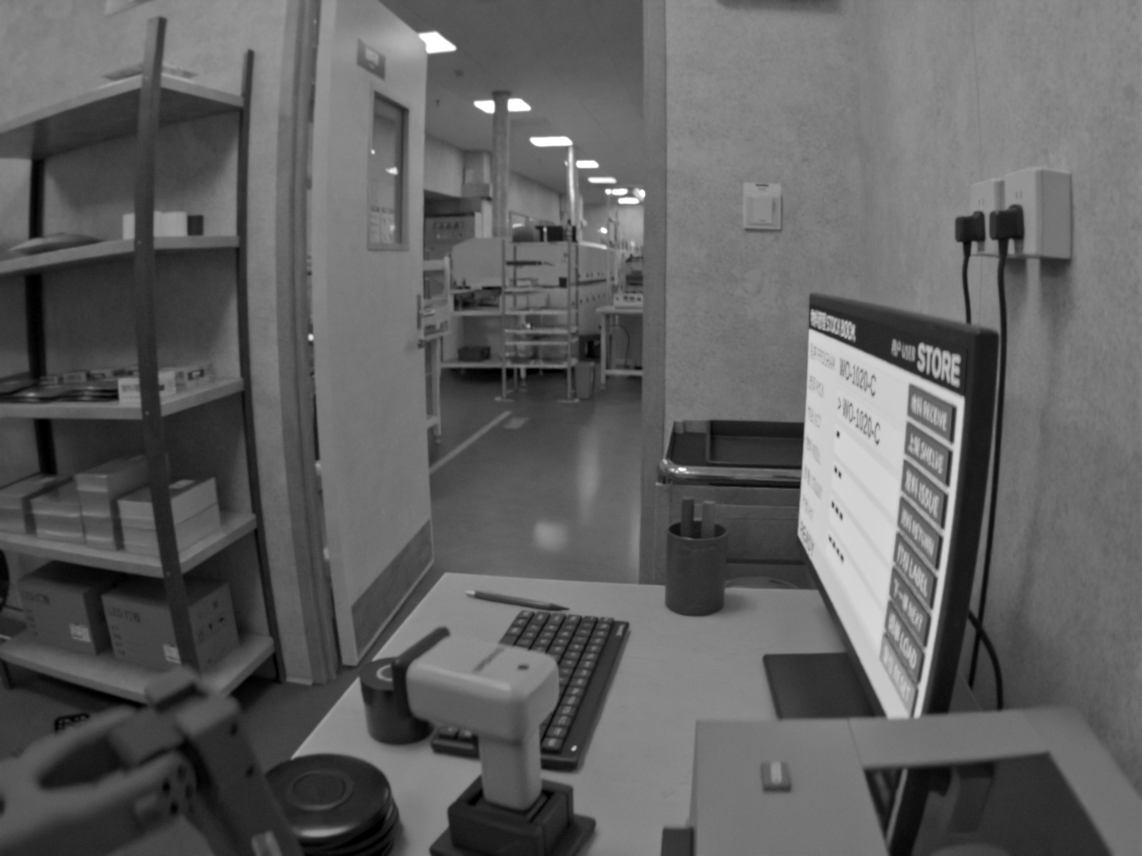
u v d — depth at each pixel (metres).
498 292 8.672
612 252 12.438
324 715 2.043
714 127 1.751
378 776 0.563
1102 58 0.528
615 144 12.782
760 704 0.772
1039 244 0.654
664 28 1.706
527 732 0.499
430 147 11.470
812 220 1.771
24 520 1.811
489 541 3.494
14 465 2.228
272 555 2.139
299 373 2.041
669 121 1.761
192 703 0.276
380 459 2.564
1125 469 0.553
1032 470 0.763
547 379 8.320
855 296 1.797
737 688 0.806
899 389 0.563
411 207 2.761
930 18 1.039
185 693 0.279
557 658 0.834
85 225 2.000
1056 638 0.666
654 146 1.775
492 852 0.524
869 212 1.644
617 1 5.333
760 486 1.340
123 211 1.974
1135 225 0.519
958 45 0.926
